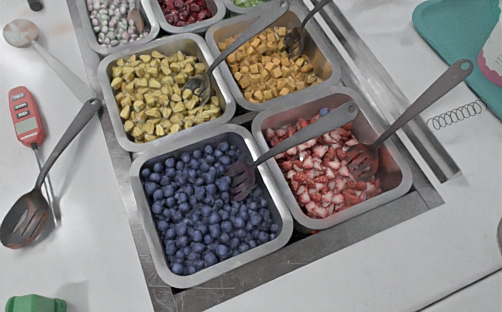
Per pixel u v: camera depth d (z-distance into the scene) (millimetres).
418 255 409
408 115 439
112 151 461
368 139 496
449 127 487
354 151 505
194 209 439
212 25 559
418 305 386
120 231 416
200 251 408
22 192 436
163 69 527
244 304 383
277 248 405
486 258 409
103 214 425
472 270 403
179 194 445
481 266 405
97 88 505
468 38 556
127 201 431
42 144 466
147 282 390
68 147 465
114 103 490
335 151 505
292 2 588
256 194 466
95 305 380
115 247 408
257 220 435
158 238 410
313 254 406
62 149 435
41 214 419
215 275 391
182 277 390
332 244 411
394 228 423
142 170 454
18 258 401
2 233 401
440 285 395
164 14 582
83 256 403
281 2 469
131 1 620
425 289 393
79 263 399
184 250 410
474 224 426
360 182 480
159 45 539
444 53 522
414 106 436
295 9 577
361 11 584
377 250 411
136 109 487
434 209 434
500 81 507
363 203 431
